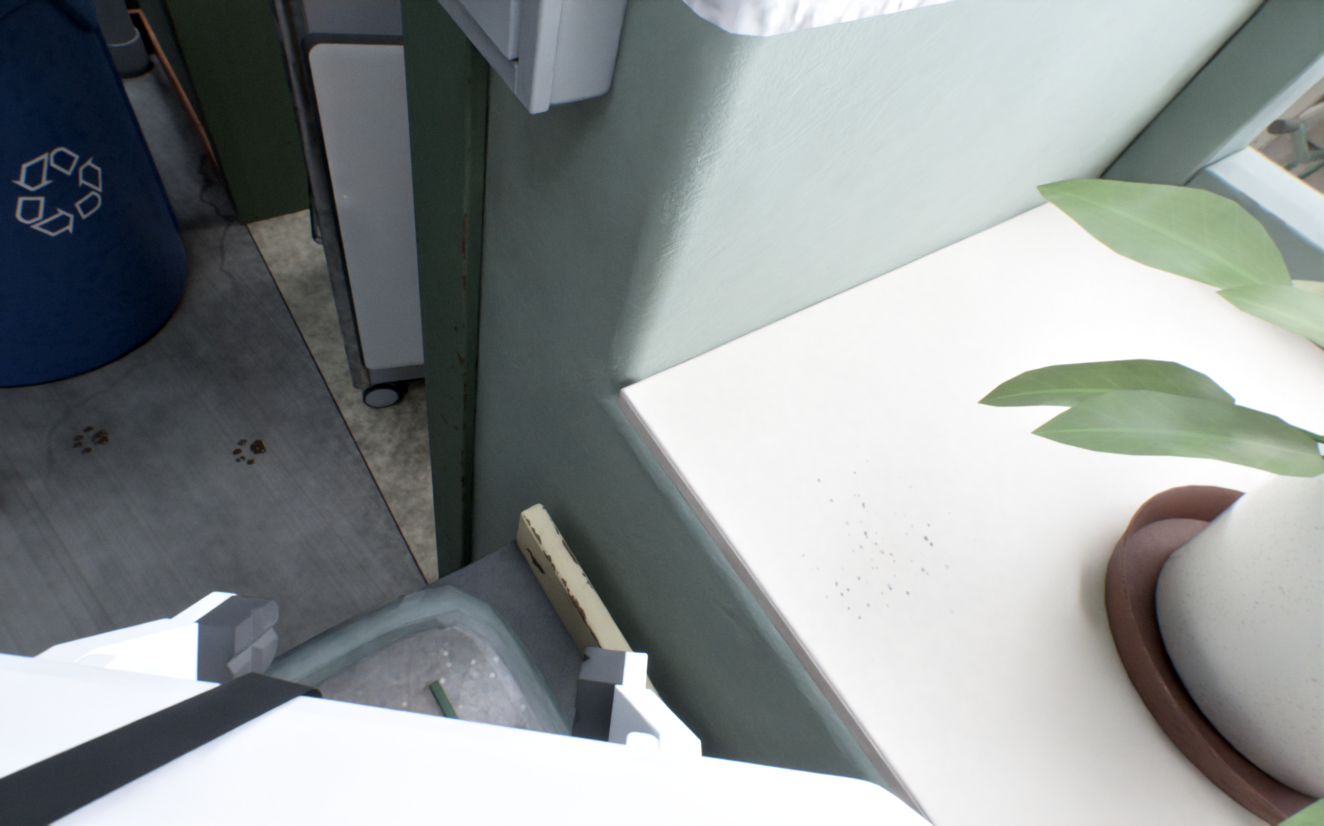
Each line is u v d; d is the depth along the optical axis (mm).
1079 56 329
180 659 151
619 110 245
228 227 1620
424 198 424
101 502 1229
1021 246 453
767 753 339
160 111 1783
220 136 1442
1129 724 285
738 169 243
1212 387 258
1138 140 488
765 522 304
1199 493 337
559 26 211
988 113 322
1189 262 262
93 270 1217
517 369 433
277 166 1564
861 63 234
